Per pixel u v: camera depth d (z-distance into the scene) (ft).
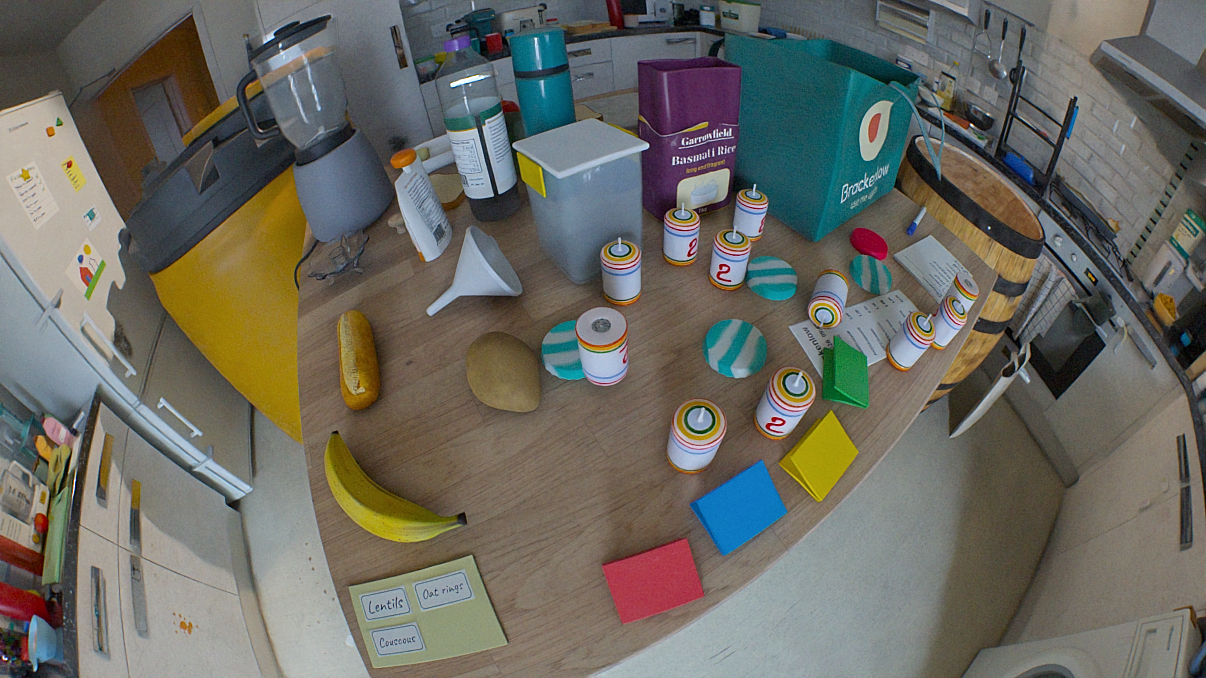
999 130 3.084
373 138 5.007
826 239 1.586
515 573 0.897
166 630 1.132
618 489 1.026
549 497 1.026
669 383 1.215
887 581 2.797
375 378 1.230
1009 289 2.050
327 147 1.570
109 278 1.825
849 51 1.518
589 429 1.144
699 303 1.403
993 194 2.159
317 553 3.502
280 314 2.918
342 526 0.974
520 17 5.572
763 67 1.261
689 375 1.225
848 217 1.636
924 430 3.786
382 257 1.765
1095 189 1.641
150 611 1.084
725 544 0.873
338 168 1.636
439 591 0.855
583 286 1.500
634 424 1.142
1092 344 1.805
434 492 1.048
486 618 0.812
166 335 2.944
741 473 0.937
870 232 1.557
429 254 1.669
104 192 1.624
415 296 1.560
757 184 1.659
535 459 1.099
